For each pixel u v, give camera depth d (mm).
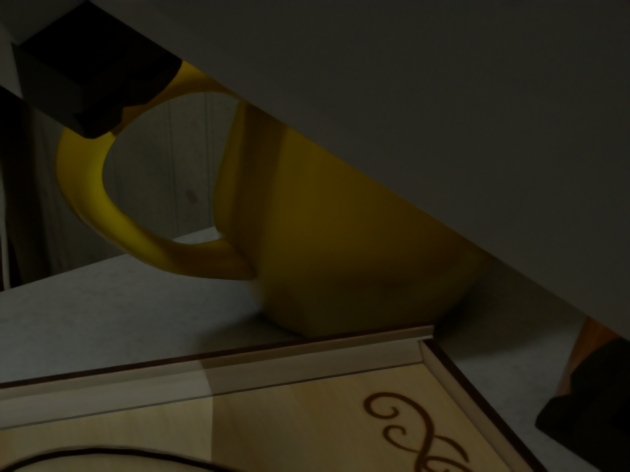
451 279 272
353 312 280
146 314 323
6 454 208
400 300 274
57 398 220
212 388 229
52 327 315
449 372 228
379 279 263
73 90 87
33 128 767
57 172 236
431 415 221
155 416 221
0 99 800
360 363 238
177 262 267
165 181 609
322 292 272
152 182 627
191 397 227
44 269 936
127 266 355
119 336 310
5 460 206
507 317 321
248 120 261
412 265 260
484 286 341
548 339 308
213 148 536
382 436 214
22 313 323
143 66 94
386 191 246
